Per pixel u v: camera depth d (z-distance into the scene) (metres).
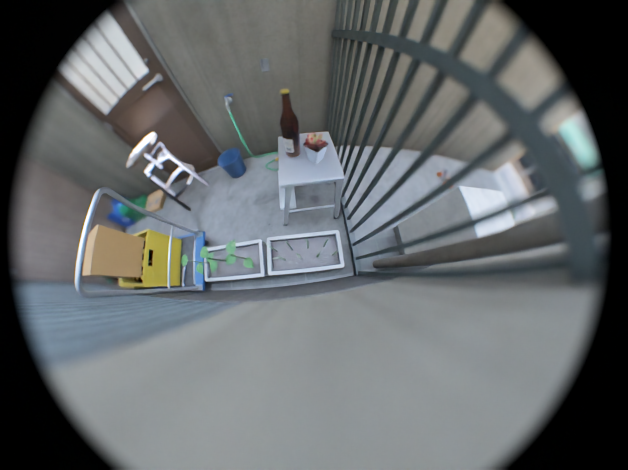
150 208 1.044
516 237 0.093
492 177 1.284
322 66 0.488
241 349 0.134
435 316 0.122
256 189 1.096
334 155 0.564
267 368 0.099
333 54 0.397
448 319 0.101
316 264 0.780
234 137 0.923
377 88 0.616
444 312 0.119
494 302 0.070
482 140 0.759
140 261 0.457
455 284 0.185
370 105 0.771
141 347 0.072
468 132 0.750
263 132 0.956
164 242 0.635
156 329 0.136
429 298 0.183
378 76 0.521
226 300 0.471
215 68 0.358
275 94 0.653
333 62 0.448
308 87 0.633
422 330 0.107
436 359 0.059
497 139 0.061
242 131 0.891
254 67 0.435
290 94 0.672
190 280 0.739
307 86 0.625
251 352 0.129
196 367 0.080
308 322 0.224
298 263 0.783
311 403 0.056
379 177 0.455
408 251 0.776
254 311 0.325
